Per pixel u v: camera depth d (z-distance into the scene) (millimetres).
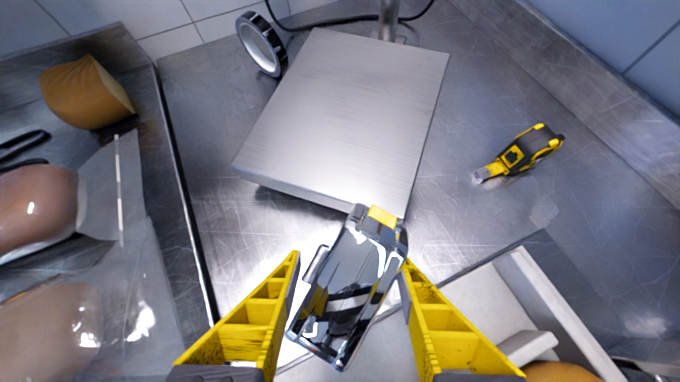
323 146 364
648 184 400
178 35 545
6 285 372
